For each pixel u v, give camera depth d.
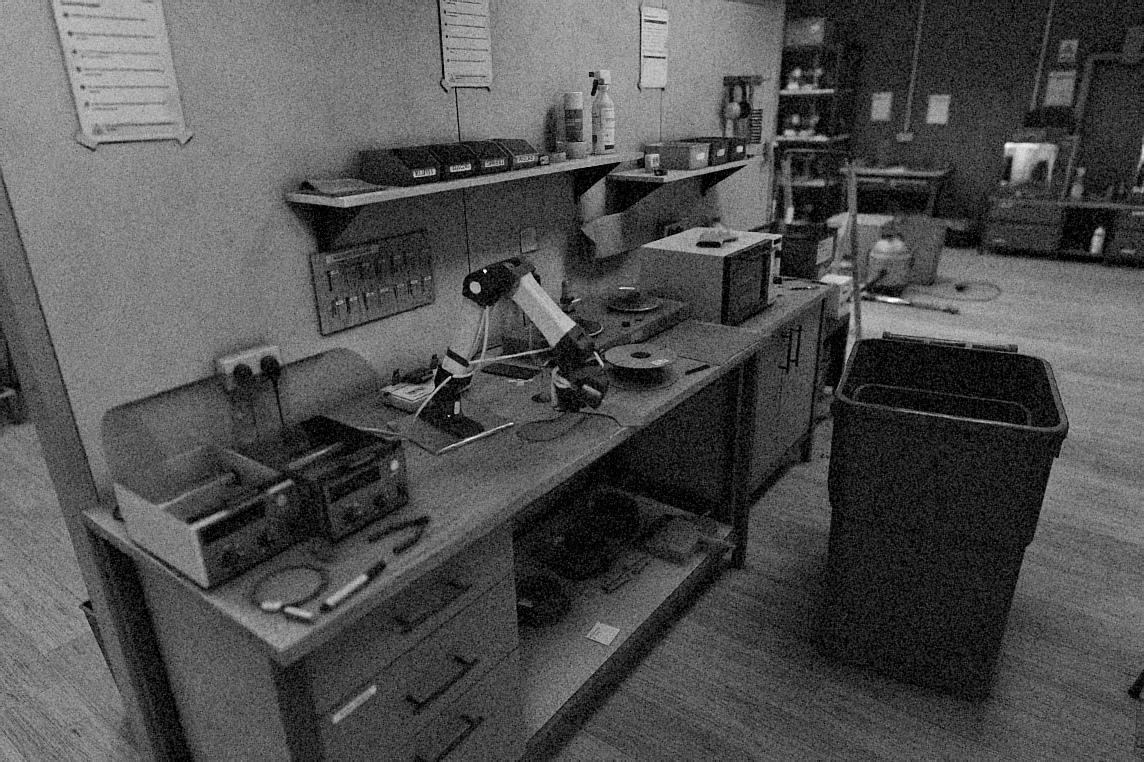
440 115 2.032
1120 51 6.829
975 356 2.319
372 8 1.797
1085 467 3.382
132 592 1.564
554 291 2.600
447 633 1.466
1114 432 3.702
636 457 3.065
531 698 1.966
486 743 1.655
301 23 1.661
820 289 3.101
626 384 2.034
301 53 1.675
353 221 1.877
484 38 2.095
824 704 2.141
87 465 1.498
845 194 8.166
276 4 1.607
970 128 7.722
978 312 5.621
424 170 1.770
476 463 1.635
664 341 2.368
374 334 2.004
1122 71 6.864
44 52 1.297
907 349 2.399
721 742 2.027
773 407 2.987
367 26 1.796
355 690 1.299
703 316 2.621
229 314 1.665
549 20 2.300
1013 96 7.417
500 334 2.417
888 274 6.021
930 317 5.535
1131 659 2.274
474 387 2.050
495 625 1.590
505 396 1.985
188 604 1.432
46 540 3.040
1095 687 2.174
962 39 7.523
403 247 2.010
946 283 6.426
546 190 2.454
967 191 7.916
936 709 2.114
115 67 1.384
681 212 3.201
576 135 2.371
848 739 2.026
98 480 1.514
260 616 1.175
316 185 1.673
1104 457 3.465
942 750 1.985
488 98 2.162
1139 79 6.810
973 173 7.832
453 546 1.365
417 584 1.367
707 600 2.583
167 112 1.471
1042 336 5.074
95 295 1.440
